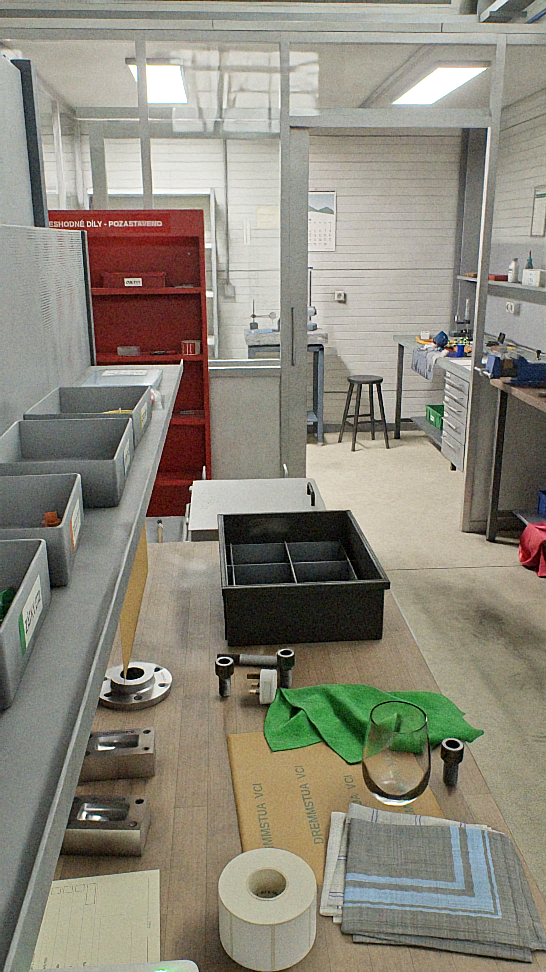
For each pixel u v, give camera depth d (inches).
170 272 154.47
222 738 45.68
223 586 54.53
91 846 36.87
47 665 19.79
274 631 55.86
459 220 249.22
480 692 113.52
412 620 135.14
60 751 16.44
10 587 22.22
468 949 31.86
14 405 42.65
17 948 11.35
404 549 166.19
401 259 252.52
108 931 32.88
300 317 161.33
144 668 51.09
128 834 36.58
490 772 96.46
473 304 250.22
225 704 49.03
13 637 18.34
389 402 266.59
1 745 16.65
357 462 231.55
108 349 158.18
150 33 141.93
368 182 244.76
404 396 266.30
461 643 127.34
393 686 50.90
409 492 203.73
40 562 21.79
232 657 53.43
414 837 37.22
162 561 71.02
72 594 23.77
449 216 249.48
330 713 47.58
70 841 36.83
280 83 145.84
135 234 144.74
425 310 257.98
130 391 46.80
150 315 156.71
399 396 254.09
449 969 31.13
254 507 84.30
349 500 197.74
